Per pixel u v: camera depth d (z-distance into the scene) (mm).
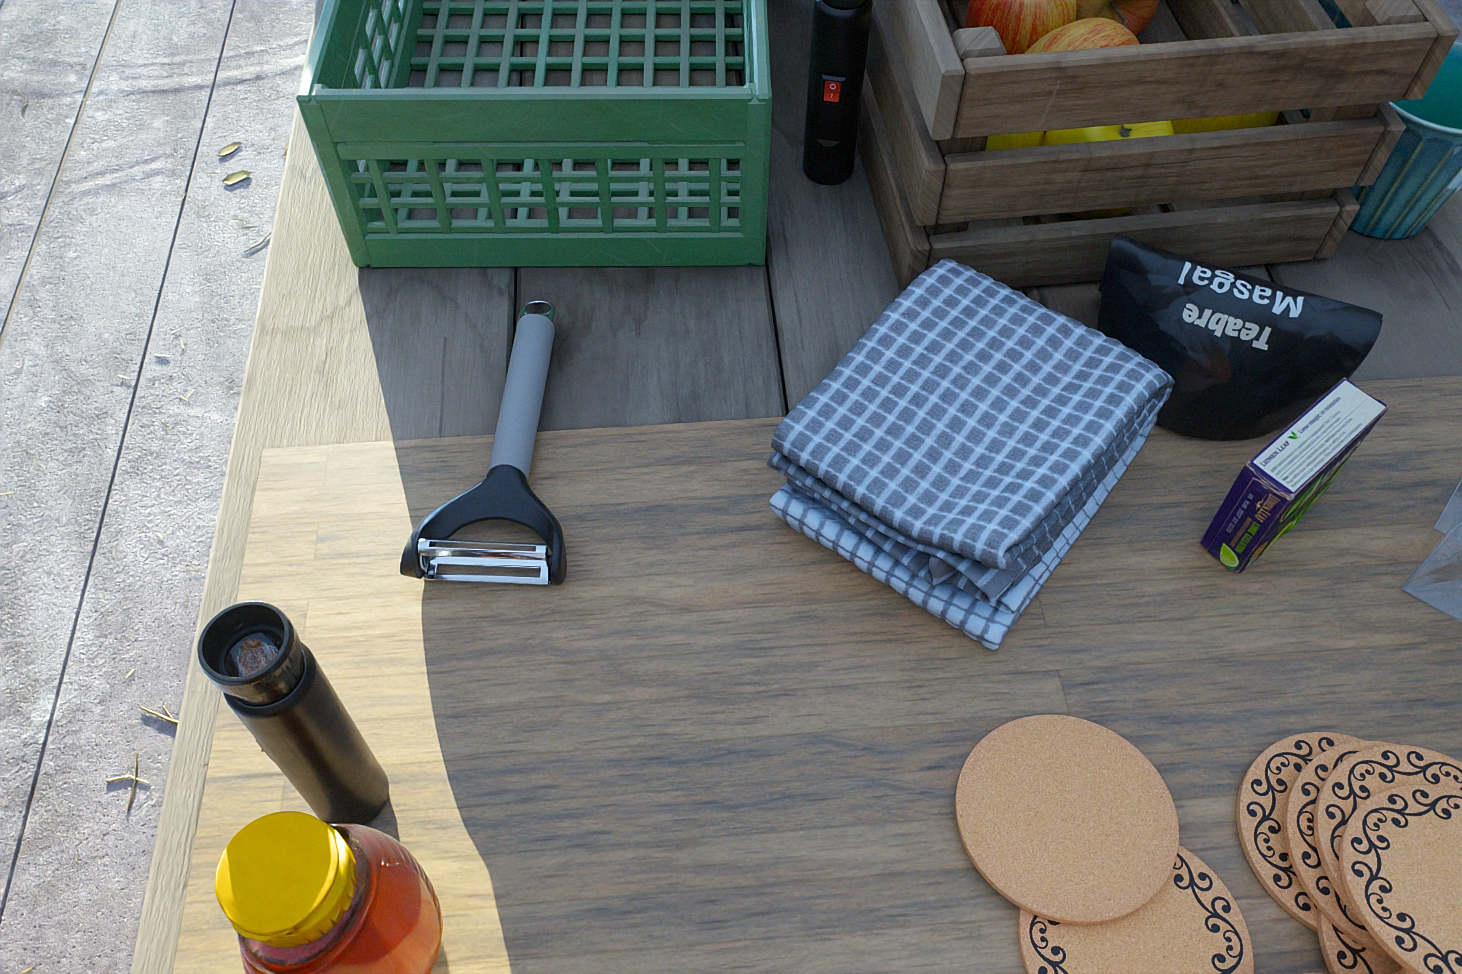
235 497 661
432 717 584
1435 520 654
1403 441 684
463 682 595
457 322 736
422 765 570
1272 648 609
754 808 559
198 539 1564
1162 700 592
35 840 1338
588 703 589
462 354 721
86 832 1344
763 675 598
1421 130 702
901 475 594
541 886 538
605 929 528
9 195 1933
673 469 669
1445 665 604
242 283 1826
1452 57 748
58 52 2146
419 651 604
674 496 659
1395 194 747
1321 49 628
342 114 663
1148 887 527
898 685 595
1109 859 535
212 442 1654
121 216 1907
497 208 723
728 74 875
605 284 754
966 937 527
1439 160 715
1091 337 639
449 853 546
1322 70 640
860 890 538
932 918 531
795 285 755
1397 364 721
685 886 539
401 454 674
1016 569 572
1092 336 639
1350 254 774
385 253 749
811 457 603
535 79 857
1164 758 575
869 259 769
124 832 1344
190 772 571
